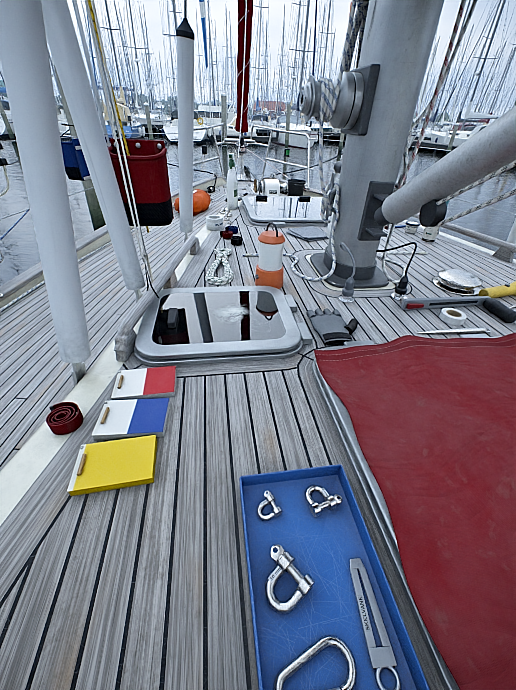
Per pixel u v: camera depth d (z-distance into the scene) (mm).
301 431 521
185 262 1093
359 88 748
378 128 771
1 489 423
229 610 328
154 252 2054
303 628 317
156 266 1869
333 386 565
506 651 286
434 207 634
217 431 514
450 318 818
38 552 364
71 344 563
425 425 504
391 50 688
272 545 378
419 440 479
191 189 1167
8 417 923
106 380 601
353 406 526
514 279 1090
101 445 466
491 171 512
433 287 1007
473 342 701
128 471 434
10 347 1189
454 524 379
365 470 435
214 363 654
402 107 741
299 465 470
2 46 356
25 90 376
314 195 3501
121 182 751
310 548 377
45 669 288
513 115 437
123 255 776
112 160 727
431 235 1360
